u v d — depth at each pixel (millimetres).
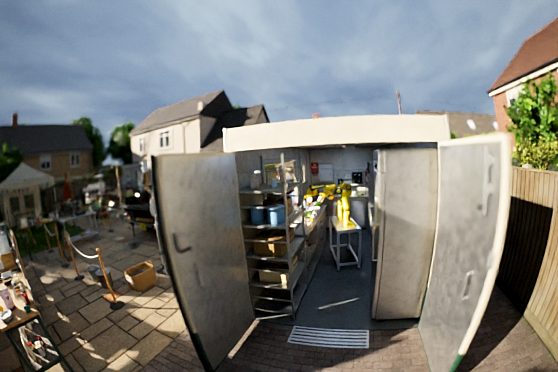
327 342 2064
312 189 3758
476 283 1007
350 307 2674
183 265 1492
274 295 2937
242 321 2203
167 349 1800
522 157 2481
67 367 815
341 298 2914
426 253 2035
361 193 5889
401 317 2176
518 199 1958
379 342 1937
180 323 2322
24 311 650
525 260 1655
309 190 3862
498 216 863
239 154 2558
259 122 14657
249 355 1895
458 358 948
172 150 14064
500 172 845
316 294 3083
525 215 1778
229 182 2166
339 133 2015
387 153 2036
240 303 2211
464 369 1170
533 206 1621
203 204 1778
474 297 993
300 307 2783
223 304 1916
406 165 2000
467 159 1229
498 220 860
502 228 831
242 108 15352
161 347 1808
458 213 1388
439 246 1734
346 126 1990
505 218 821
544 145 1912
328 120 2025
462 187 1326
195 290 1579
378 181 2195
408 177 2009
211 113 14387
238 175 2530
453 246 1438
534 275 1405
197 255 1659
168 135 14019
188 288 1506
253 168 2915
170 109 15933
